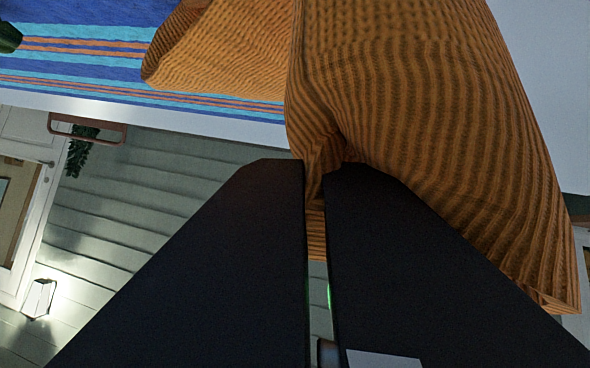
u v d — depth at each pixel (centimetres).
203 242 6.7
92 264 281.7
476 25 7.5
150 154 303.0
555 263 5.9
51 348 266.5
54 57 33.9
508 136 6.3
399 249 6.0
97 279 276.0
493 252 6.2
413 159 6.9
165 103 42.1
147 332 5.1
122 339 5.1
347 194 7.5
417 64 7.0
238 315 5.2
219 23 12.2
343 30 7.8
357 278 5.5
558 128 25.5
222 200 7.8
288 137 9.1
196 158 287.7
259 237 6.6
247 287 5.6
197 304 5.5
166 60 13.4
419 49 7.1
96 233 291.4
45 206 316.3
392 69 7.1
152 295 5.7
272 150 269.9
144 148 307.0
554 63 17.8
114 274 272.8
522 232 6.0
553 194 6.2
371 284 5.4
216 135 57.7
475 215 6.3
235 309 5.3
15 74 44.4
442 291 5.2
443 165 6.6
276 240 6.5
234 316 5.2
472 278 5.3
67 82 42.6
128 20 22.6
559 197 6.2
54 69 38.1
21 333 278.7
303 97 8.4
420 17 7.4
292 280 5.6
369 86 7.2
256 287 5.6
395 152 7.2
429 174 6.7
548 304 6.3
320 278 228.4
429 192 6.9
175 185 285.0
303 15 8.6
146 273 6.2
